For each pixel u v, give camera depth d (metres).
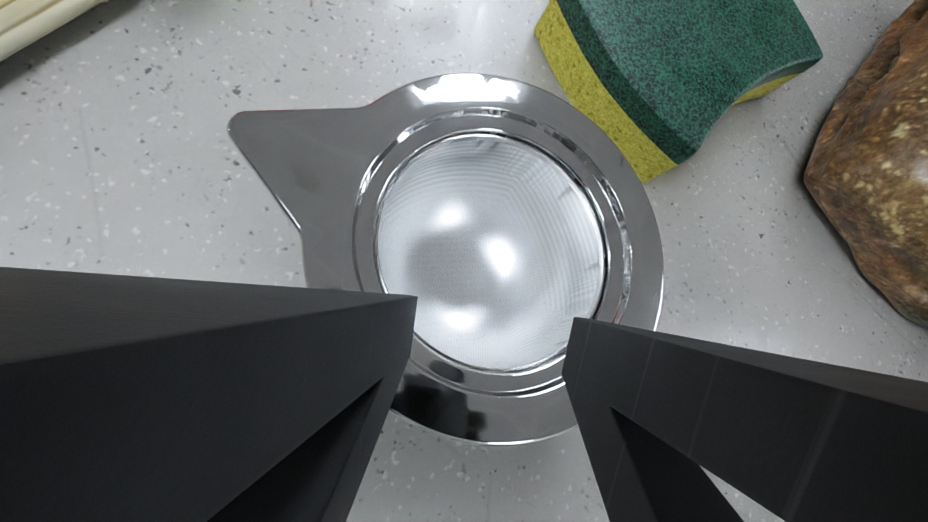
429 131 0.117
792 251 0.191
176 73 0.142
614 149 0.129
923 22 0.189
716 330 0.173
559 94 0.178
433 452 0.138
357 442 0.052
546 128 0.125
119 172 0.132
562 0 0.161
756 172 0.196
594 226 0.127
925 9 0.215
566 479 0.146
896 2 0.249
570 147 0.126
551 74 0.179
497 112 0.122
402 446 0.136
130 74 0.139
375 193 0.110
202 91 0.143
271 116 0.105
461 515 0.136
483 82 0.122
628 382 0.056
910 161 0.159
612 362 0.061
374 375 0.055
